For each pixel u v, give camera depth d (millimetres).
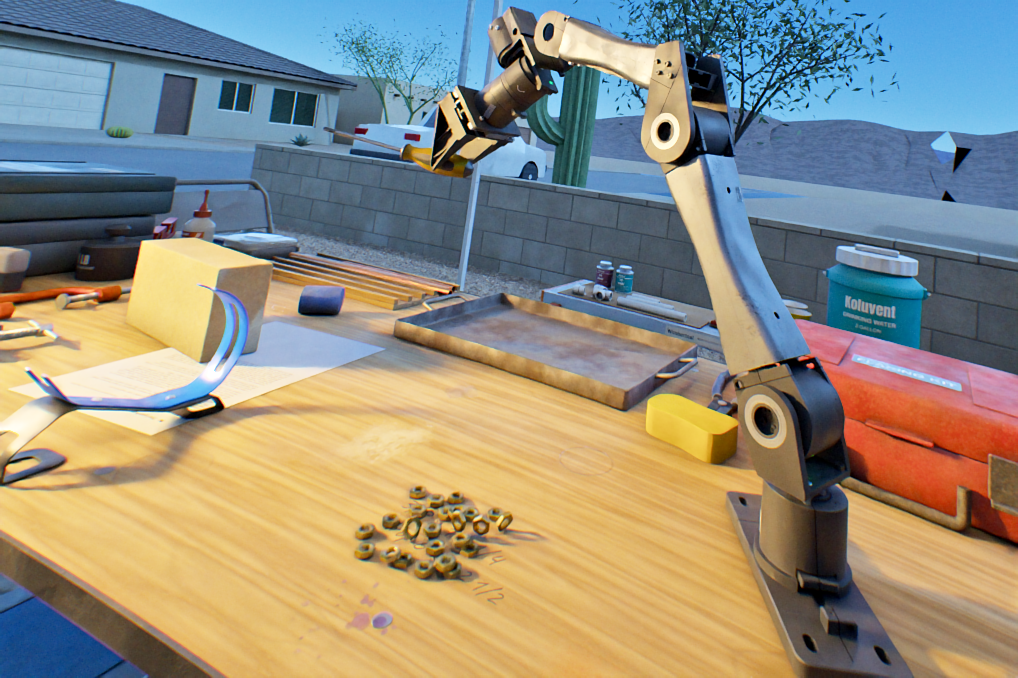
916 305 1886
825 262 3980
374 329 1003
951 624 516
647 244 4533
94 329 924
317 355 875
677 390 887
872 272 1902
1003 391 751
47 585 472
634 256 4570
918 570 574
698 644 451
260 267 862
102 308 1015
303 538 512
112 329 928
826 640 458
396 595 462
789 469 504
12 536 505
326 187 6098
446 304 1183
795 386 521
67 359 819
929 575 570
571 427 734
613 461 670
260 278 864
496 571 493
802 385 530
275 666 404
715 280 581
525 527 546
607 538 545
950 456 664
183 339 850
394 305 1114
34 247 1158
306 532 519
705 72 663
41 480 572
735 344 560
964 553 613
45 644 991
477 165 3014
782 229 4119
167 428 662
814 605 488
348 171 5994
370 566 487
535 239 4973
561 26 787
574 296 2332
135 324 934
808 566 501
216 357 730
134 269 1194
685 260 4391
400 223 5634
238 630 427
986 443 653
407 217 5605
